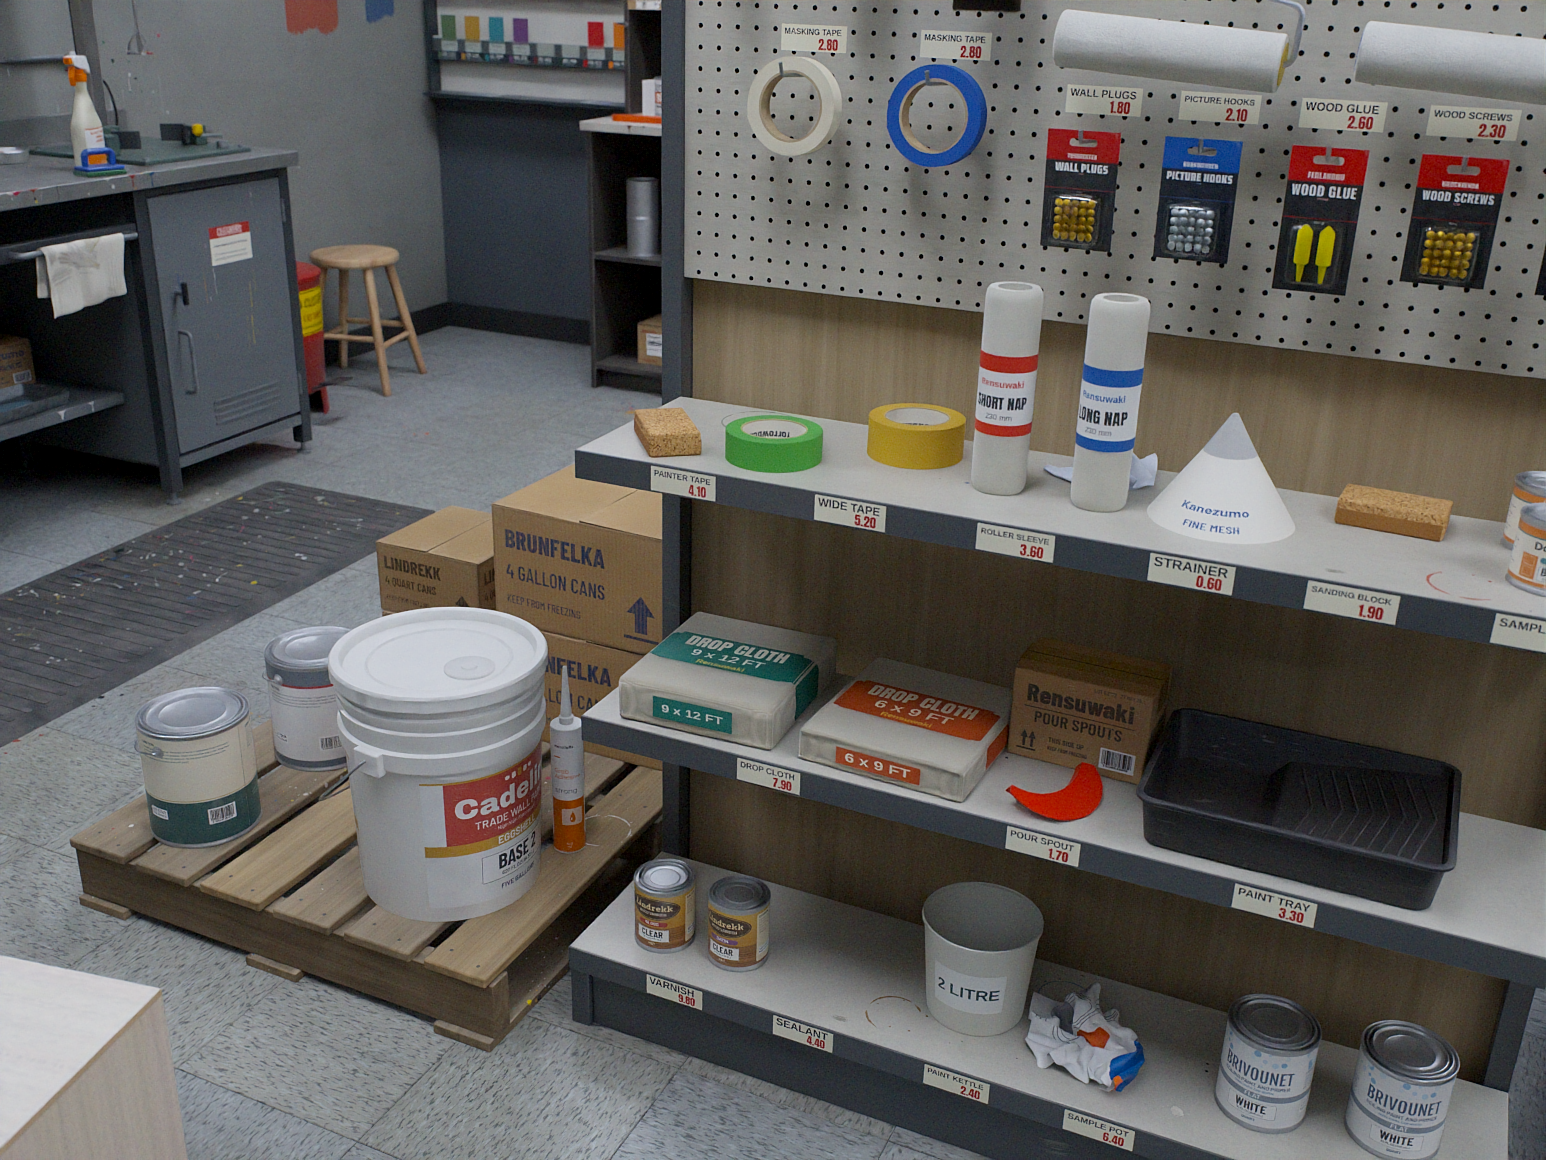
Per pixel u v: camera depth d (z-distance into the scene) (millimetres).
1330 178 1543
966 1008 1921
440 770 2047
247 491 4171
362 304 5573
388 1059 2064
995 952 1873
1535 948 1528
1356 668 1810
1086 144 1709
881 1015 1975
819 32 1795
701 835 2332
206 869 2278
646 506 2541
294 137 5098
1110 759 1817
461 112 5718
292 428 4739
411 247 5773
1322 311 1662
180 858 2290
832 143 1835
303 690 2481
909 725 1847
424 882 2129
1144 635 1911
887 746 1796
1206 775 1833
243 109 4866
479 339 5876
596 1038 2115
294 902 2192
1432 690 1780
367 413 4911
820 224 1877
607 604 2493
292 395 4399
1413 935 1563
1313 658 1828
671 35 1868
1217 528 1572
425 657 2147
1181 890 1660
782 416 1831
